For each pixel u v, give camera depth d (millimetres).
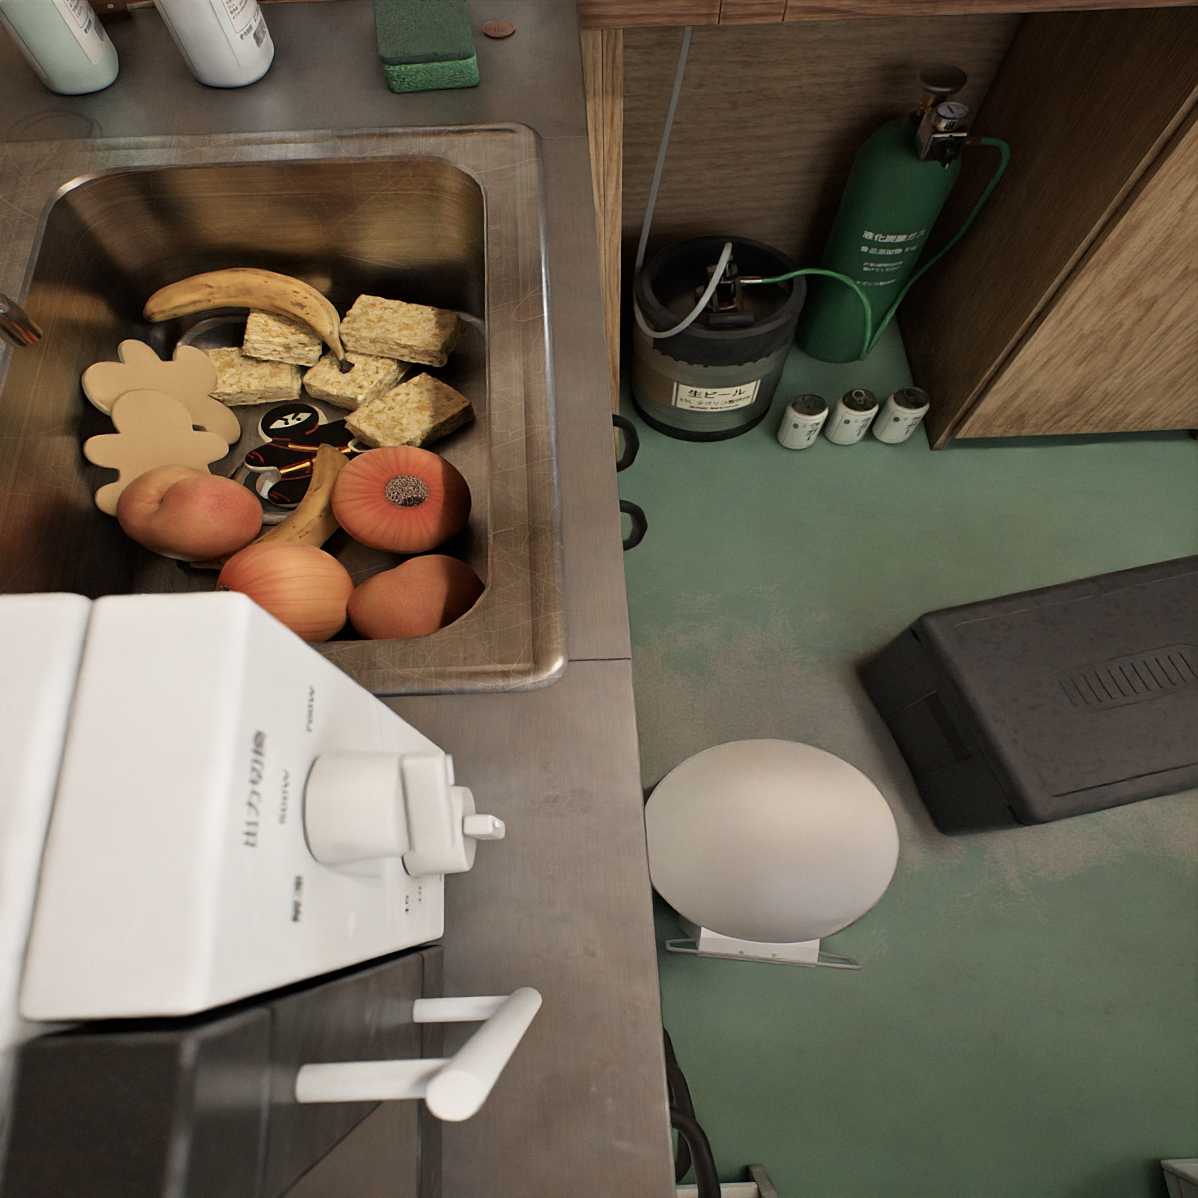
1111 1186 1113
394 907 313
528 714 459
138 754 183
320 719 245
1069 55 1058
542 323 560
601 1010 402
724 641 1421
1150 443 1562
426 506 611
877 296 1446
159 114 650
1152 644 1088
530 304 566
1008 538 1489
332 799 225
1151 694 1063
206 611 196
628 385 1630
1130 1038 1180
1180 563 1126
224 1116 171
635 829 434
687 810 919
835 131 1325
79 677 192
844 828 906
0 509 538
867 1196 1112
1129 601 1111
